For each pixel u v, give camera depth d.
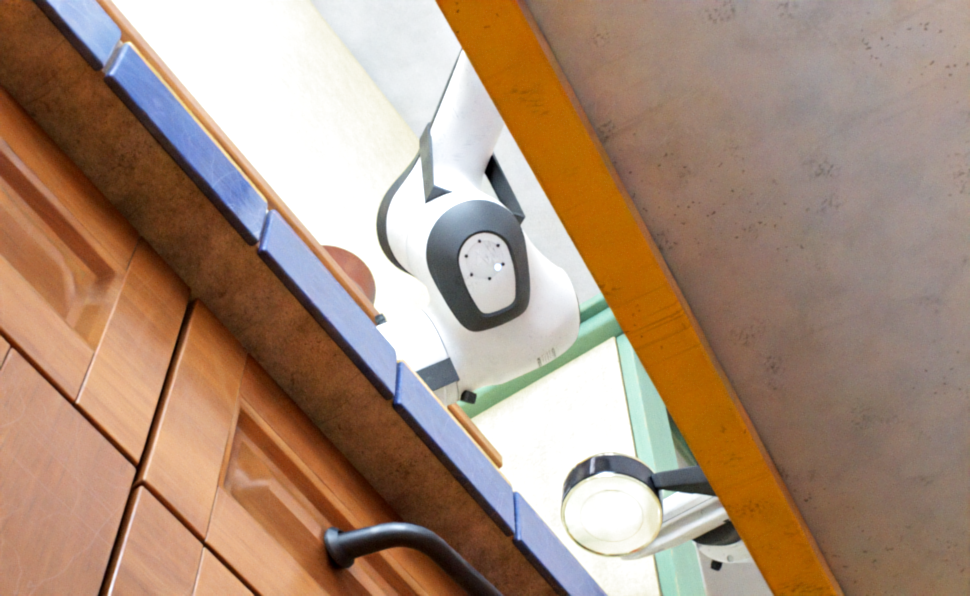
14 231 0.611
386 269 2.432
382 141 2.787
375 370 0.748
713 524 1.235
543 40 0.572
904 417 0.675
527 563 0.812
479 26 0.552
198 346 0.689
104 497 0.561
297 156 2.351
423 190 1.320
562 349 1.336
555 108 0.568
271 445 0.709
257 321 0.734
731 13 0.579
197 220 0.705
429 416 0.778
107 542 0.548
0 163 0.634
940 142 0.607
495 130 1.368
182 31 2.209
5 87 0.671
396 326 1.305
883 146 0.608
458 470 0.776
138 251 0.688
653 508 1.110
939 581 0.724
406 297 2.444
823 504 0.700
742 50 0.586
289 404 0.740
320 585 0.687
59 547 0.522
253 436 0.703
